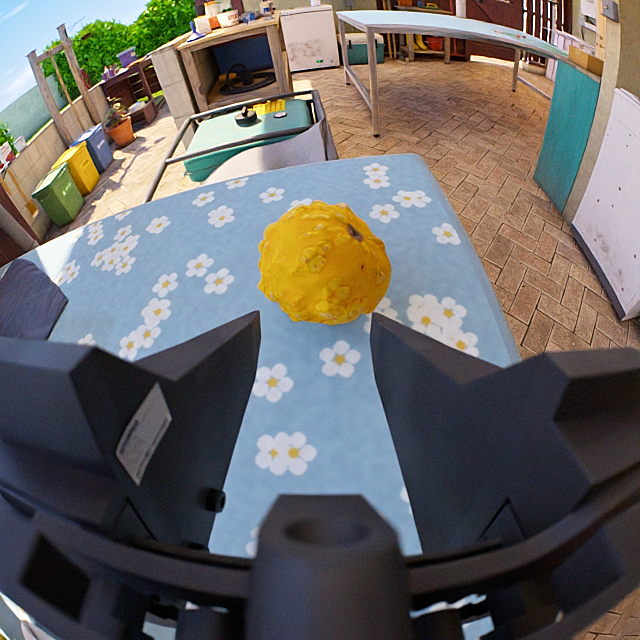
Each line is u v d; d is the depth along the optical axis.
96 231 0.292
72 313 0.232
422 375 0.068
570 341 1.043
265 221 0.252
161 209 0.287
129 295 0.231
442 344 0.075
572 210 1.297
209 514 0.065
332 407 0.169
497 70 2.997
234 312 0.208
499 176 1.612
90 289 0.243
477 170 1.652
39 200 1.711
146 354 0.200
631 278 0.900
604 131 0.842
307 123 0.957
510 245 1.326
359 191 0.259
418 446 0.070
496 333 0.178
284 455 0.158
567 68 0.867
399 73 2.764
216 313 0.210
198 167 0.967
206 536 0.063
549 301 1.150
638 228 0.794
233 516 0.143
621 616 0.319
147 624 0.104
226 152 0.939
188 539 0.054
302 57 2.839
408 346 0.075
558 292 1.165
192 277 0.230
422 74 2.734
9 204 0.348
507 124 2.003
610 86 0.652
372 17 1.488
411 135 1.924
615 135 0.745
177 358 0.063
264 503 0.145
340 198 0.256
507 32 1.471
